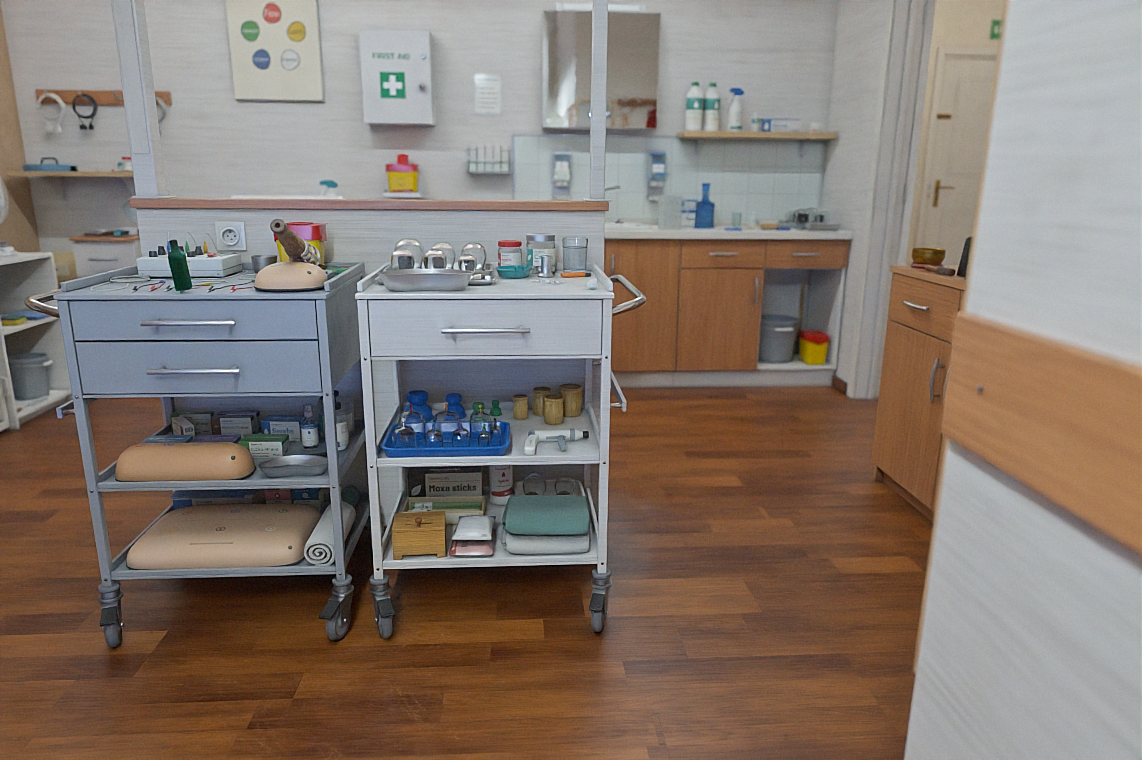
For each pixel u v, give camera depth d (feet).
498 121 14.104
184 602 6.905
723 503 9.100
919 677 3.638
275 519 6.758
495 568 7.550
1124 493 2.321
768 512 8.866
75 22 13.233
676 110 14.268
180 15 13.315
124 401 12.935
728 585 7.273
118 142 13.756
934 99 20.891
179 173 13.955
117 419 11.991
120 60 6.769
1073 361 2.529
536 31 13.766
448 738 5.268
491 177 14.343
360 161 14.115
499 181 14.371
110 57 13.405
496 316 5.890
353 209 7.191
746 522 8.604
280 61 13.521
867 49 12.840
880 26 12.377
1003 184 2.977
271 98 13.661
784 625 6.632
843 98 13.795
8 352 12.696
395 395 7.458
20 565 7.527
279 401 7.595
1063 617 2.671
